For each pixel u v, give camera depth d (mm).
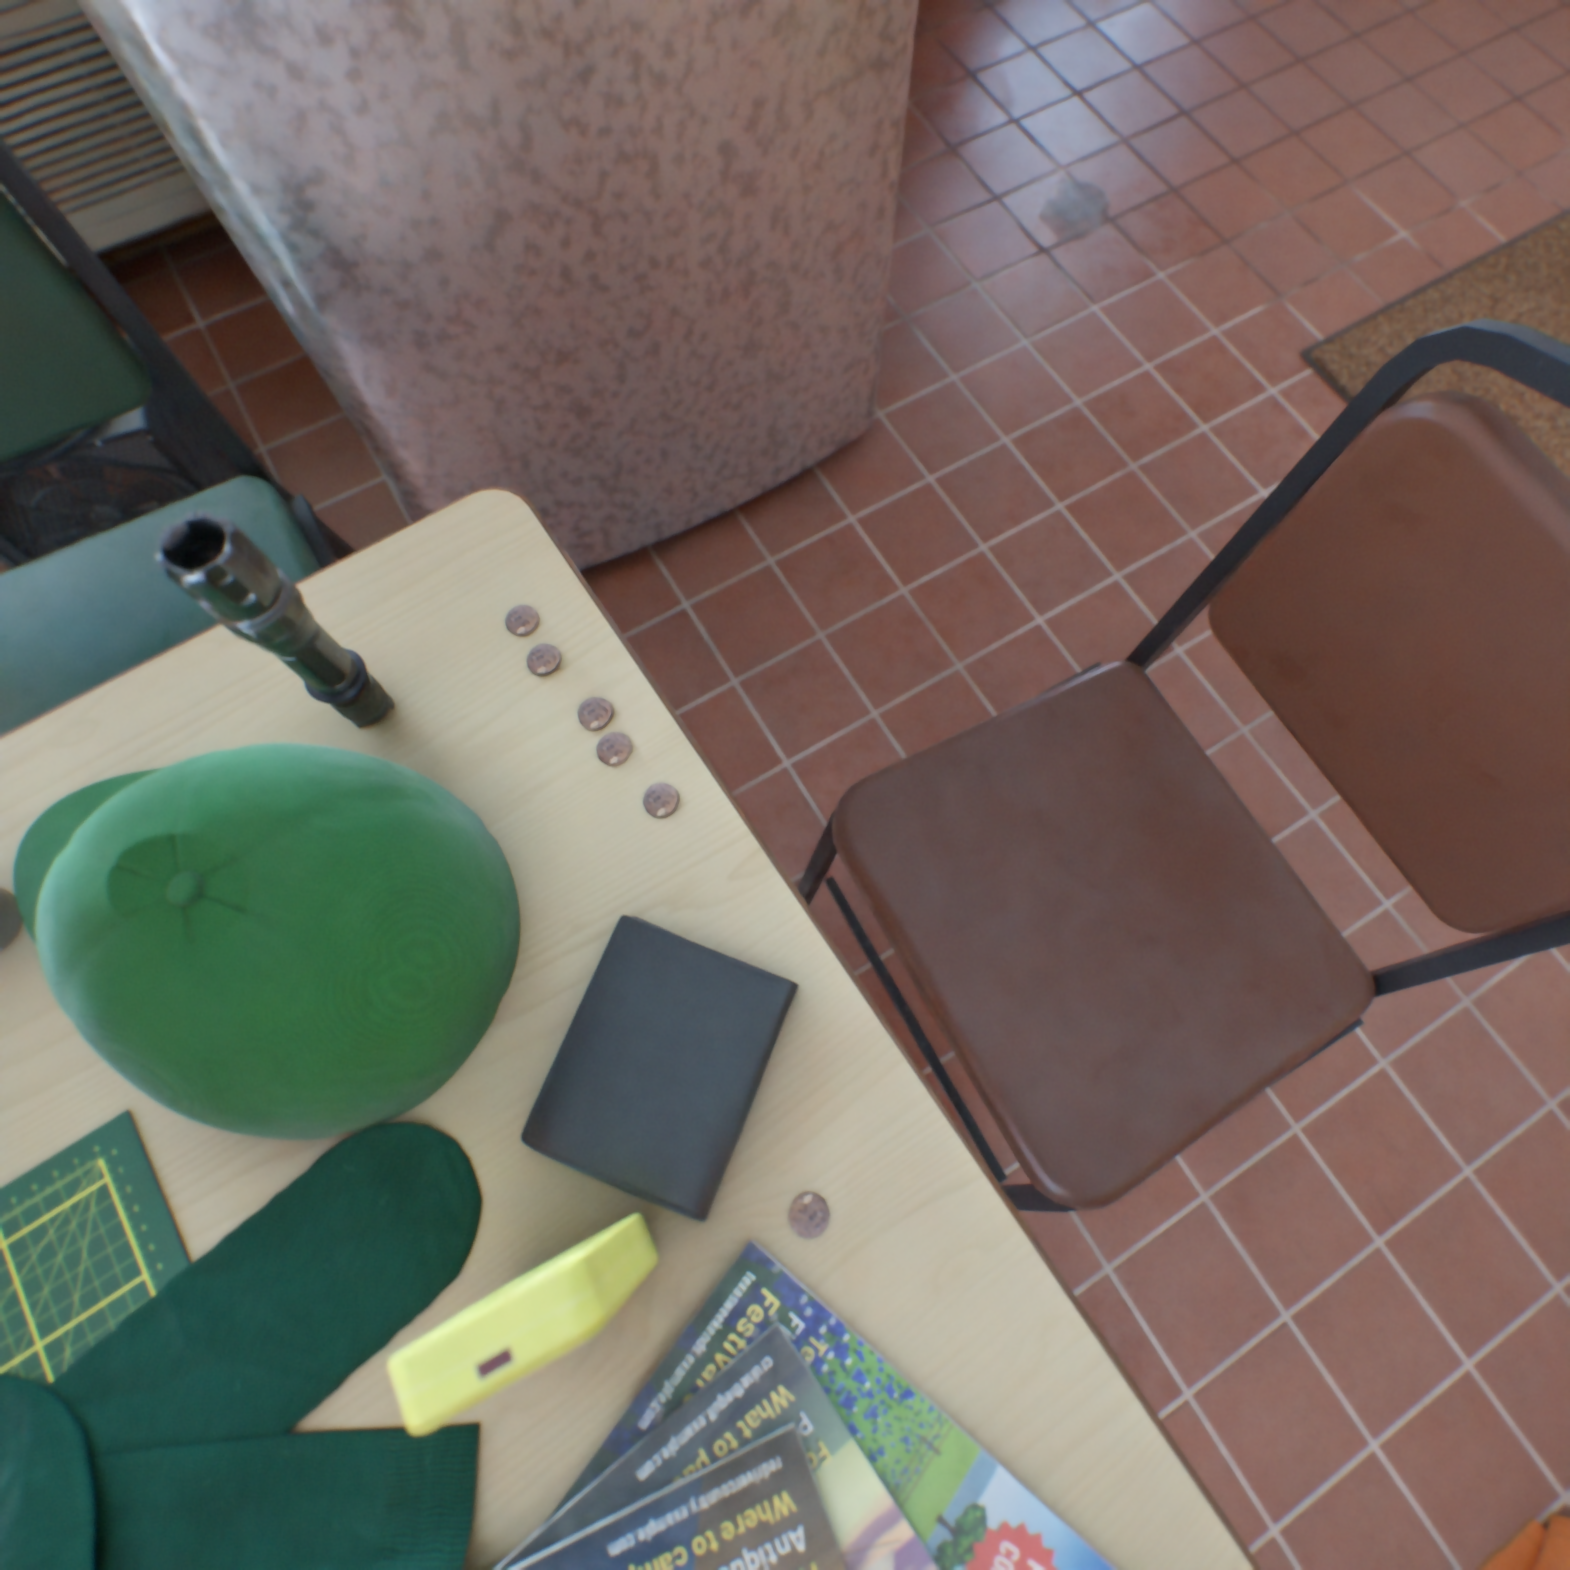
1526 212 1667
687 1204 396
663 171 864
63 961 340
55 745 481
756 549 1399
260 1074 358
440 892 399
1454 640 549
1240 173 1690
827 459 1458
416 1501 371
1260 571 653
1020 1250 407
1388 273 1611
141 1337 387
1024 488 1445
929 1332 396
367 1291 396
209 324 1531
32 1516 354
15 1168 412
